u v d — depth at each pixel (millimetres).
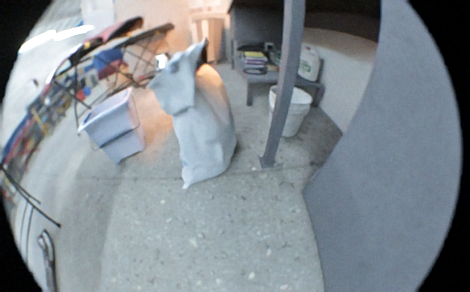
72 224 325
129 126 552
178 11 1666
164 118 925
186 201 507
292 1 151
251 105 978
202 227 437
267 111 929
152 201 500
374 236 110
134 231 401
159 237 400
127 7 1154
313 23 632
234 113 915
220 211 480
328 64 749
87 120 430
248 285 290
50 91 1526
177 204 497
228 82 1359
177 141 745
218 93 387
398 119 81
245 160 639
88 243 297
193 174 534
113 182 553
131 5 1158
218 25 1595
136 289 232
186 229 430
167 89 274
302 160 625
